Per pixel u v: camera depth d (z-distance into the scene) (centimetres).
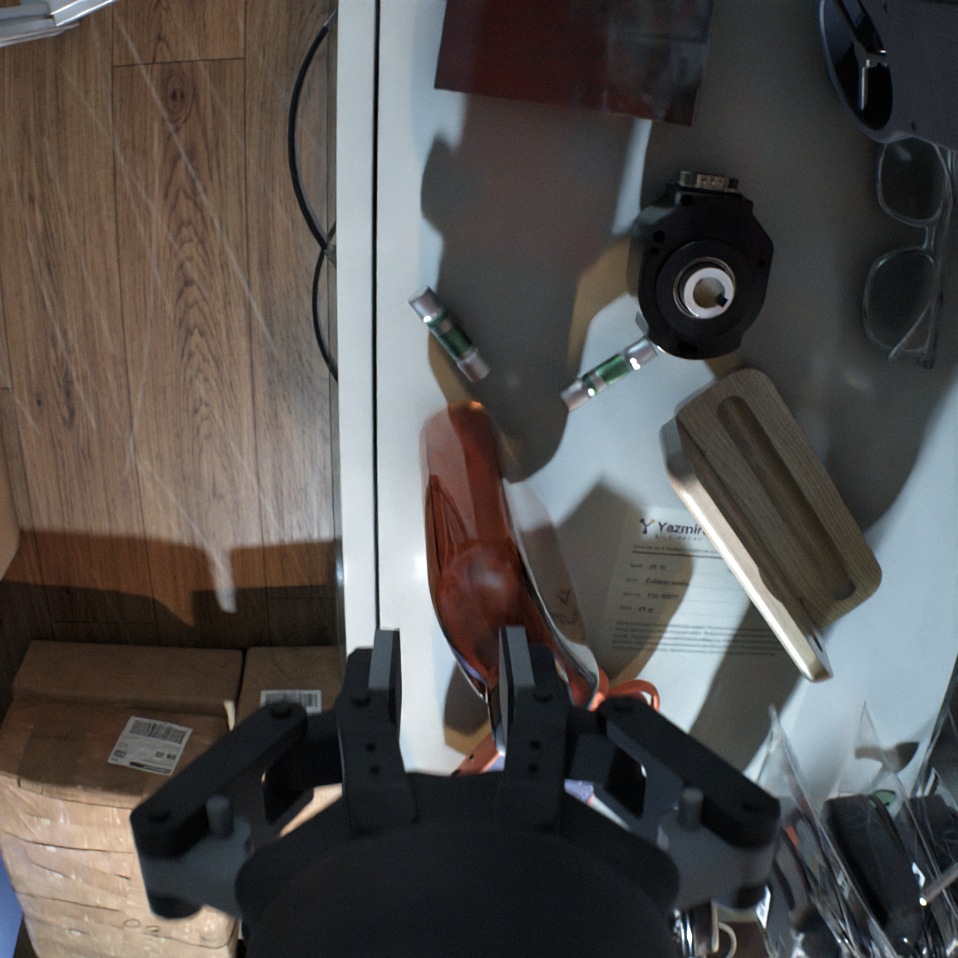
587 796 63.5
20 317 148.8
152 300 150.0
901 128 42.5
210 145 141.3
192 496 164.0
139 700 162.0
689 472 50.7
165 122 139.2
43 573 167.4
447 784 21.5
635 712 24.2
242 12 133.7
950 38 34.3
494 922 13.7
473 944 13.2
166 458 160.8
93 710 158.0
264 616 174.4
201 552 168.3
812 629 59.2
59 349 151.6
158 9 132.0
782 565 59.1
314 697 163.5
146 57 134.8
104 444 158.8
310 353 155.9
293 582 172.1
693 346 52.2
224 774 21.5
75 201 142.4
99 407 156.2
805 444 55.9
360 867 15.2
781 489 58.0
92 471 160.5
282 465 163.1
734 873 20.1
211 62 136.3
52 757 145.4
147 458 160.5
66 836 143.2
